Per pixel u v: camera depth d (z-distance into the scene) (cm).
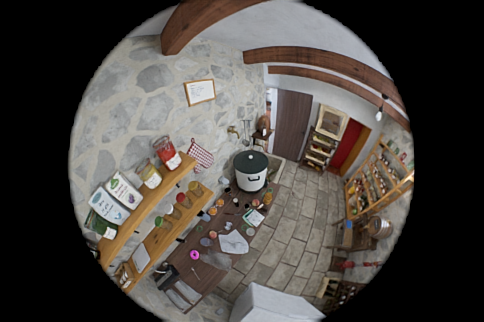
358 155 128.8
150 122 30.8
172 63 22.5
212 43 28.7
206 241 64.4
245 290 61.1
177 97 37.5
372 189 67.5
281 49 36.3
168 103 34.9
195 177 73.6
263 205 104.1
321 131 153.5
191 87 40.2
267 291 52.4
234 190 122.2
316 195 181.8
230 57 47.4
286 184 218.1
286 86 161.0
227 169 112.2
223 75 54.2
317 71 63.7
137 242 27.2
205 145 72.2
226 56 44.2
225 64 48.9
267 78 113.1
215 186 102.4
